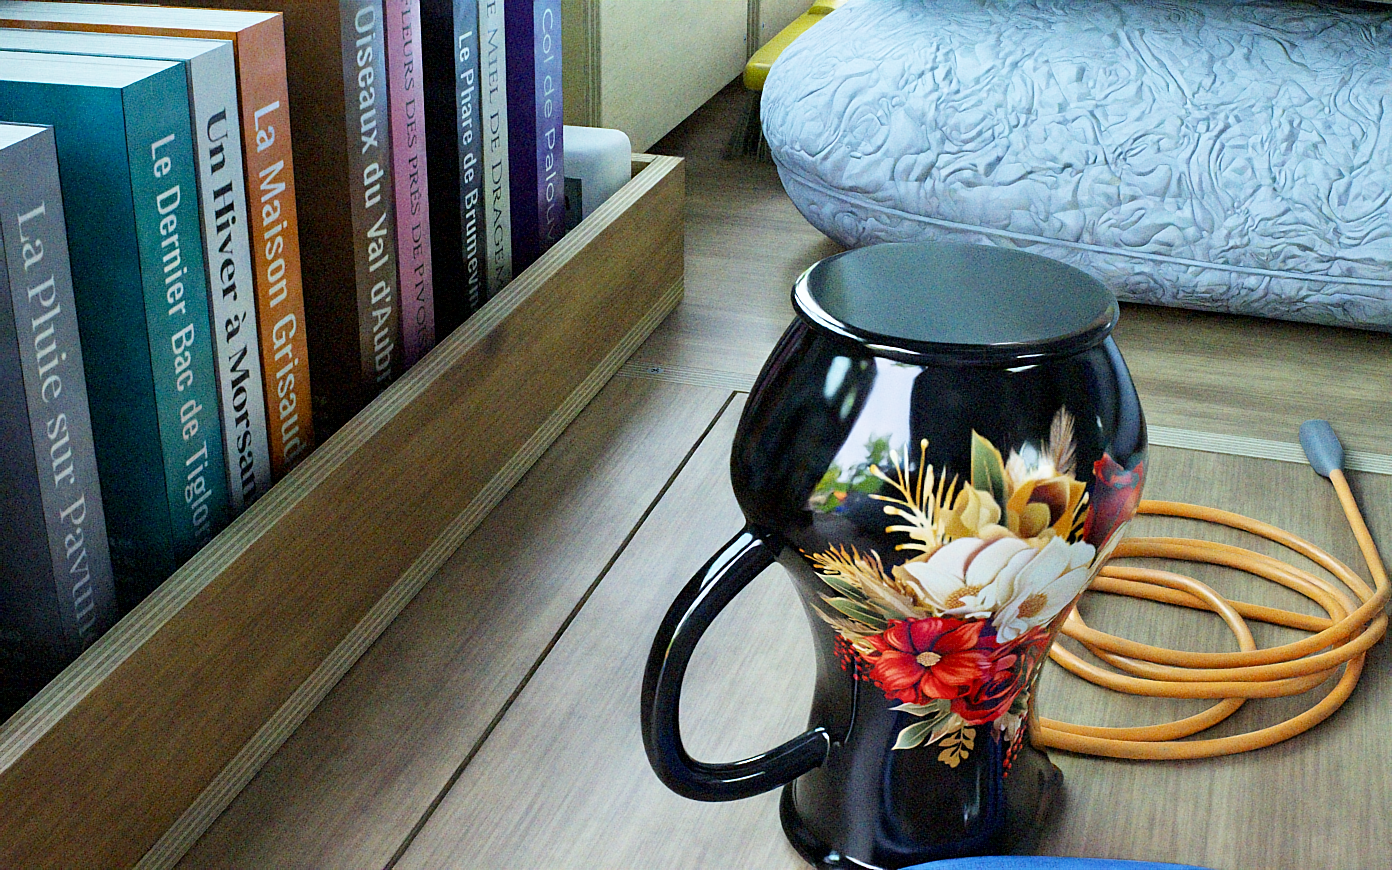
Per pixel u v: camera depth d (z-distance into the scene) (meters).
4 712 0.461
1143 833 0.484
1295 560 0.624
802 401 0.415
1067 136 0.789
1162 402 0.748
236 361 0.510
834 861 0.464
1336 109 0.768
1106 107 0.786
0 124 0.418
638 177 0.794
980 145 0.800
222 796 0.485
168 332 0.474
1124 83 0.788
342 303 0.576
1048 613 0.426
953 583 0.407
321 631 0.531
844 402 0.407
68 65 0.463
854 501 0.404
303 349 0.548
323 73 0.546
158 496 0.484
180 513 0.491
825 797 0.466
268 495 0.511
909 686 0.437
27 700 0.456
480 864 0.470
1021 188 0.800
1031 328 0.407
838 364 0.410
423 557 0.597
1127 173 0.784
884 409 0.402
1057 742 0.517
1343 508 0.653
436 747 0.518
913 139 0.808
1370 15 0.813
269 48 0.504
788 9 1.206
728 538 0.637
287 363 0.539
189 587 0.463
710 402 0.743
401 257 0.601
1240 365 0.786
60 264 0.424
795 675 0.556
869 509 0.403
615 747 0.520
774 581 0.609
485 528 0.641
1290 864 0.470
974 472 0.397
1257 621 0.586
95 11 0.515
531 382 0.673
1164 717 0.535
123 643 0.437
